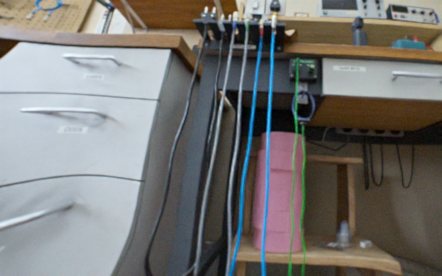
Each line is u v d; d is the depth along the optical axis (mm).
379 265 508
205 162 526
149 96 521
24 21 1352
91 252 413
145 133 490
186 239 445
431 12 1031
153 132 505
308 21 1035
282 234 536
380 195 993
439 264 906
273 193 574
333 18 1030
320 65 588
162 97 539
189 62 637
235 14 529
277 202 565
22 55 568
